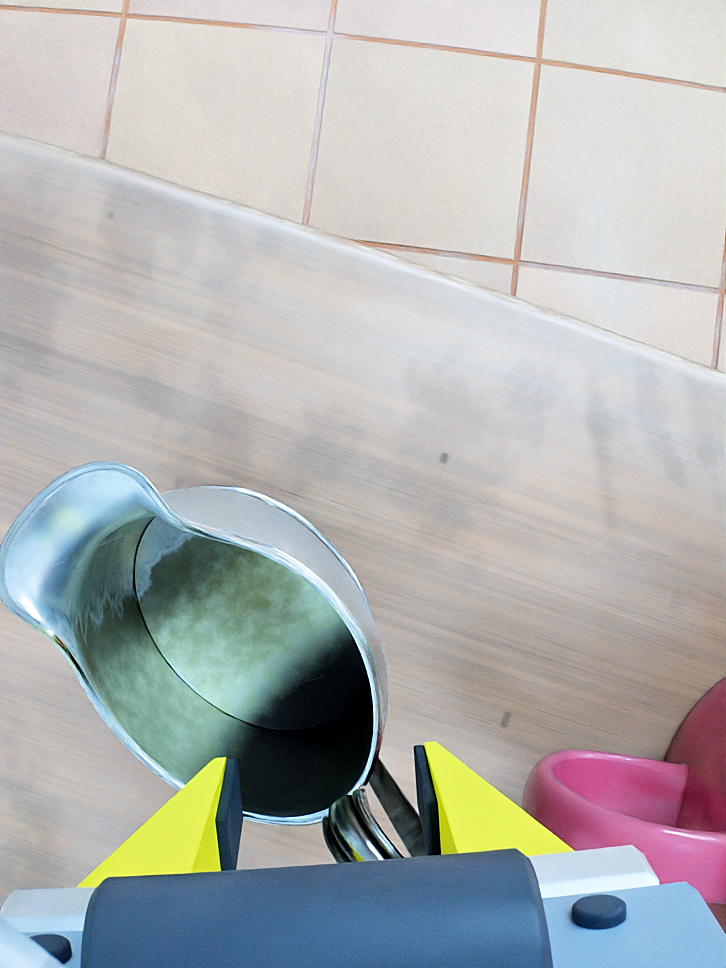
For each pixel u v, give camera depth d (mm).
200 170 1315
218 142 1314
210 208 339
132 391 340
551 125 1315
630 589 343
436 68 1313
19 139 340
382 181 1317
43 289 339
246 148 1314
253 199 1316
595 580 342
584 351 340
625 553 342
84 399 340
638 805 325
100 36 1309
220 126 1313
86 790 343
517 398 341
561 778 318
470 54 1313
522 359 340
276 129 1314
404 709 343
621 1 1311
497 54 1314
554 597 342
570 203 1319
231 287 339
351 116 1314
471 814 210
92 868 344
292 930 127
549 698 343
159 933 127
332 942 126
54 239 338
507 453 341
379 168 1316
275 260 339
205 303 339
